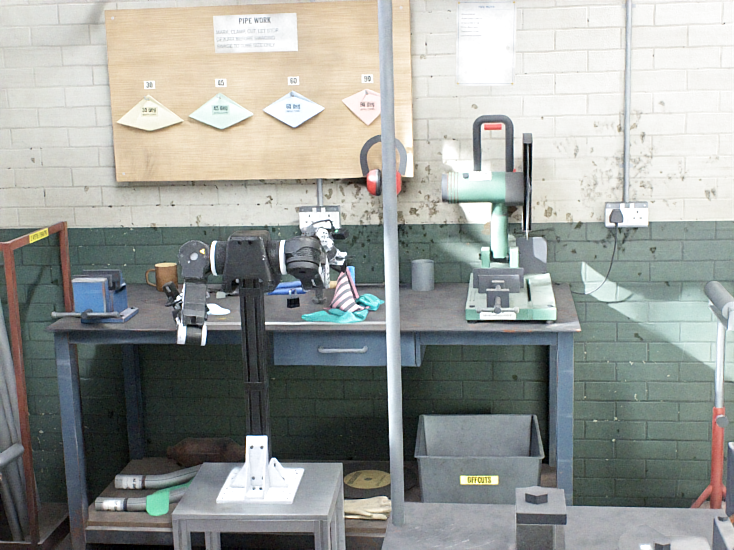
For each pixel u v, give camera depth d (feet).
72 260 13.975
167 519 12.272
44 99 13.611
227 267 10.308
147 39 13.083
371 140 12.801
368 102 12.823
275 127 13.097
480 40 12.814
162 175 13.384
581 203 13.044
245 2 13.075
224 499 10.548
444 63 12.925
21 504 13.492
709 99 12.634
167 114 13.149
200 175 13.325
